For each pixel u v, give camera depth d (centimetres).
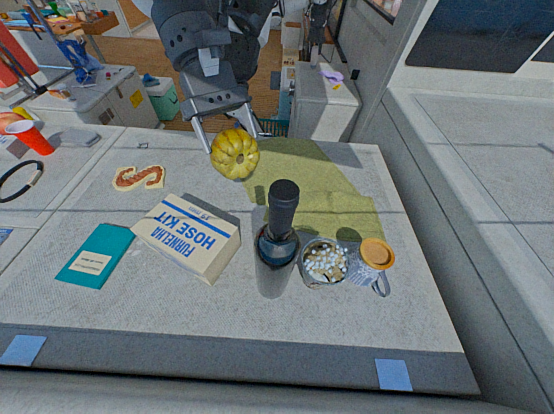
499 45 70.4
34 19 223.8
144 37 434.3
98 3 390.1
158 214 45.0
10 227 51.6
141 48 394.4
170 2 26.4
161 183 61.0
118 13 400.4
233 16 64.2
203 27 24.3
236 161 36.1
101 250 47.5
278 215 20.7
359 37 117.4
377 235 54.7
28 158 66.5
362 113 105.8
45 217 53.9
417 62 75.7
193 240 41.7
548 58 76.1
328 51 194.7
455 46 71.3
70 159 67.1
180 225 43.6
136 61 355.4
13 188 58.9
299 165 70.1
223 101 32.5
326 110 108.7
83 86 163.4
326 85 115.1
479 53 72.5
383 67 87.3
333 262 36.0
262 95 301.3
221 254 42.0
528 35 67.9
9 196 55.8
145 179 62.5
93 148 70.9
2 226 51.7
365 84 104.6
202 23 24.1
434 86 82.5
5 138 65.0
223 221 44.7
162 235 42.0
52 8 236.4
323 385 37.8
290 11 105.7
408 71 78.7
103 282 44.0
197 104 30.8
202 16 23.8
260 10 60.7
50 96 153.2
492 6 62.9
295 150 75.0
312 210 58.4
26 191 58.4
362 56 111.1
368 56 103.3
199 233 42.7
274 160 71.0
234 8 62.3
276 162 70.4
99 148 71.2
